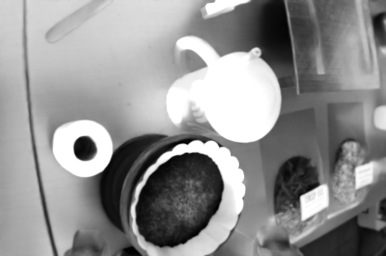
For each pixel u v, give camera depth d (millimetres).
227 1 317
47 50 288
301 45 379
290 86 395
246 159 413
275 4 438
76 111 306
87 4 304
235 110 260
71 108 303
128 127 334
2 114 268
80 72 306
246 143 412
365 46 455
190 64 369
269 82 264
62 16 294
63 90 298
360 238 2098
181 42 305
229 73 260
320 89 398
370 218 1908
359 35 454
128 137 334
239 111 261
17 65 274
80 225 308
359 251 2106
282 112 444
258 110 260
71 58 301
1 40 264
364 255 2156
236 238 356
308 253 1779
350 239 2023
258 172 424
